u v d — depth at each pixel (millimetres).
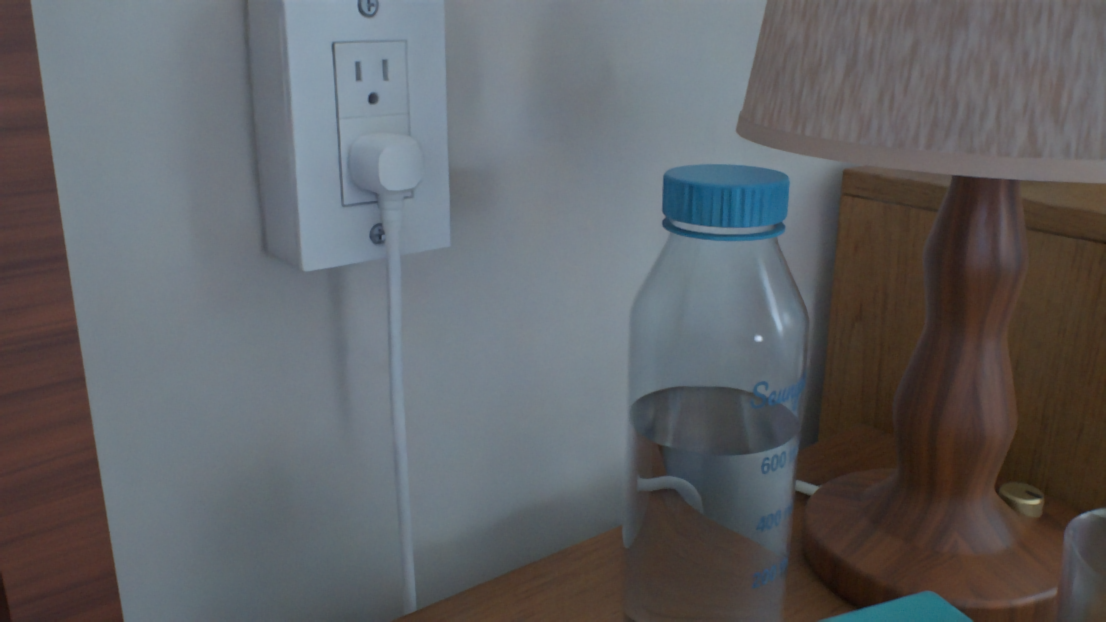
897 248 643
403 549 464
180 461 439
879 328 666
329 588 506
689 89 579
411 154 402
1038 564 458
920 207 625
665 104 570
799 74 390
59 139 377
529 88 508
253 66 412
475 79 487
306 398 471
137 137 394
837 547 479
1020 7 330
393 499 518
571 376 576
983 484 467
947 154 344
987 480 467
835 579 474
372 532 514
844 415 703
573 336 569
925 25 346
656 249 594
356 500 503
